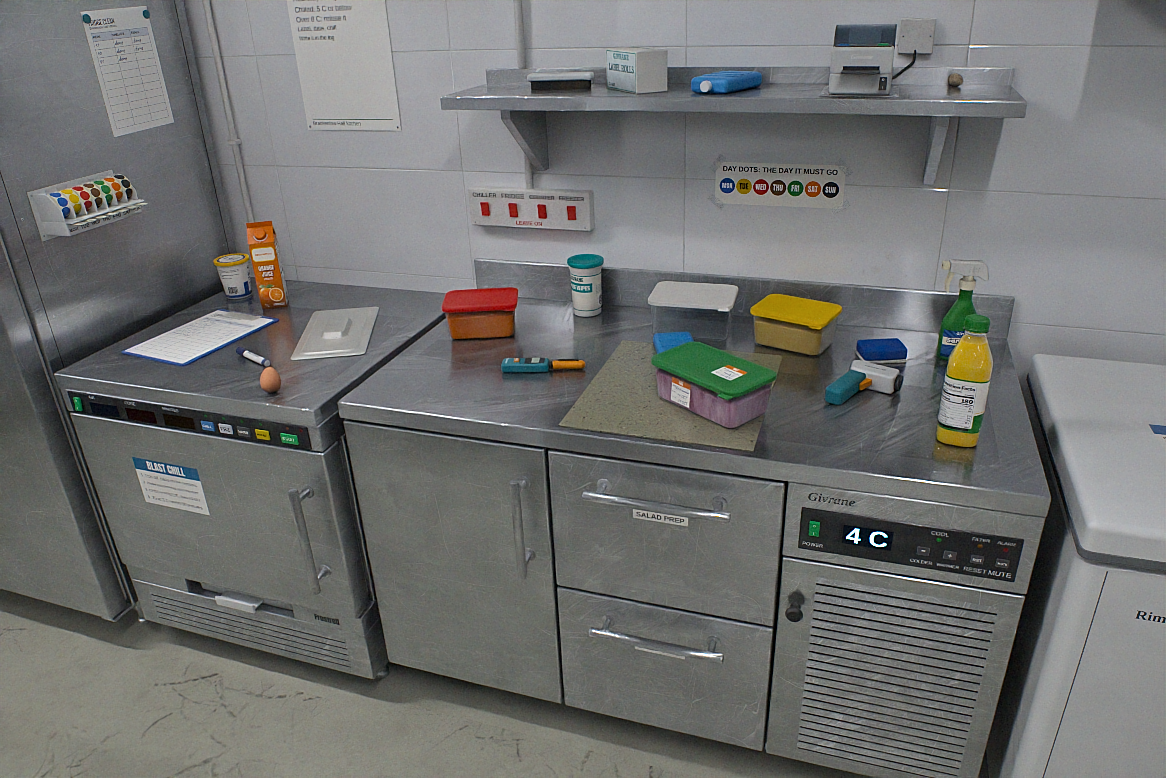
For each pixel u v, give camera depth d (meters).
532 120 1.989
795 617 1.570
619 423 1.616
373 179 2.308
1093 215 1.767
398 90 2.169
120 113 2.091
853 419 1.600
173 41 2.222
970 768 1.630
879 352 1.808
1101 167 1.724
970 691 1.552
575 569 1.741
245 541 1.981
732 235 2.047
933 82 1.748
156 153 2.214
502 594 1.843
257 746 2.016
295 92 2.270
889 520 1.452
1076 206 1.770
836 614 1.576
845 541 1.497
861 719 1.665
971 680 1.538
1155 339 1.830
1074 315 1.865
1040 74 1.689
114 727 2.079
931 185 1.849
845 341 1.938
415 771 1.938
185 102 2.287
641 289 2.166
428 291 2.407
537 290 2.267
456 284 2.366
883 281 1.974
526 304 2.240
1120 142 1.693
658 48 1.777
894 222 1.909
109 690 2.194
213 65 2.318
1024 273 1.863
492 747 1.993
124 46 2.077
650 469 1.573
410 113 2.186
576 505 1.667
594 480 1.626
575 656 1.852
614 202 2.109
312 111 2.274
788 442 1.531
